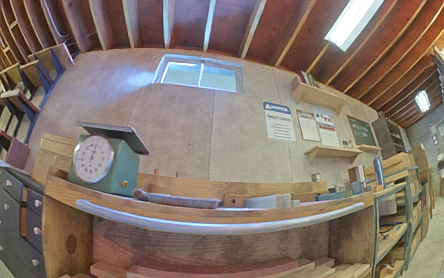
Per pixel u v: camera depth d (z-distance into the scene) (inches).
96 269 11.74
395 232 18.04
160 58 49.99
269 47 61.20
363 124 62.10
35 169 16.08
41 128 27.84
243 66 56.29
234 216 12.91
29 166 21.49
